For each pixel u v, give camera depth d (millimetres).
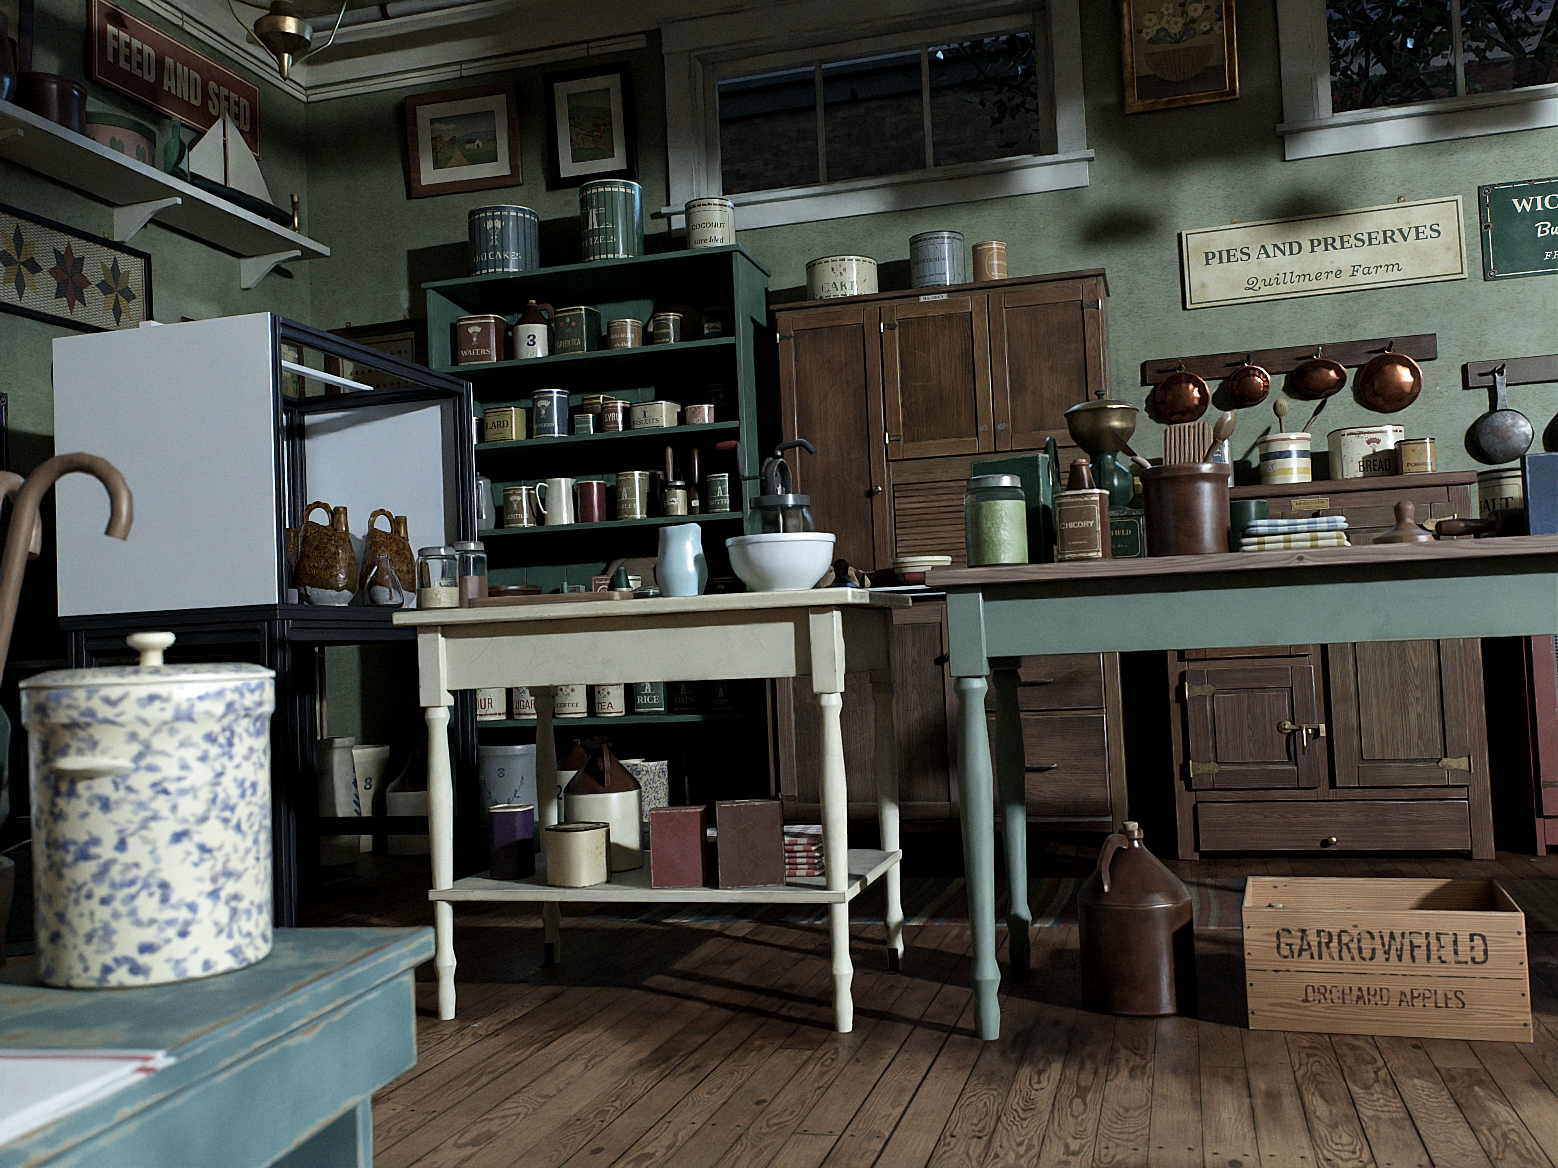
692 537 2610
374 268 5531
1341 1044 2256
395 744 5436
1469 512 3980
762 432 4885
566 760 4934
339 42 5501
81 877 949
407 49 5474
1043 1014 2512
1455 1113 1917
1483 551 2153
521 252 5039
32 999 931
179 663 3996
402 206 5507
